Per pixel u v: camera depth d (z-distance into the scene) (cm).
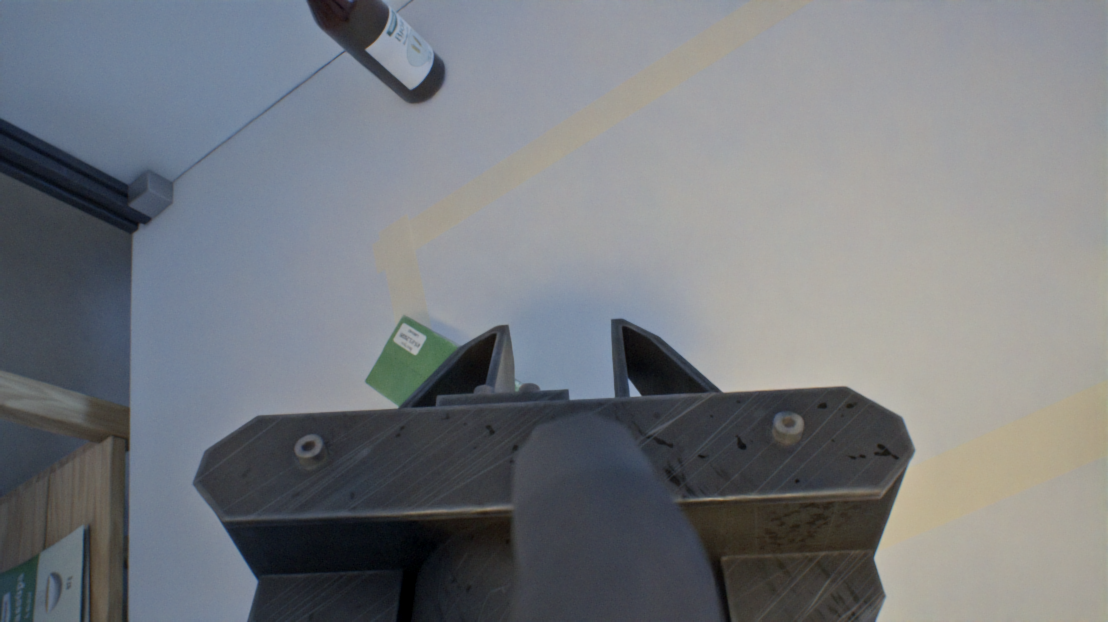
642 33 73.2
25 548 100.8
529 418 13.4
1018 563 44.9
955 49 57.7
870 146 58.3
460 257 74.5
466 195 77.0
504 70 80.7
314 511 12.4
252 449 13.3
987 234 52.0
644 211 66.1
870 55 60.9
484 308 70.9
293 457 13.1
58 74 88.6
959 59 57.2
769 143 62.5
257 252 90.3
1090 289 48.0
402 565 15.0
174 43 89.3
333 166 89.0
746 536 14.4
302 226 87.9
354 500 12.5
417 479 12.7
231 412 82.8
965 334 50.6
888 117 58.4
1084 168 50.5
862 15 62.5
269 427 13.6
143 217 103.4
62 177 95.0
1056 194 50.8
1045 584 43.9
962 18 58.2
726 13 69.2
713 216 62.7
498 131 78.0
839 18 63.4
